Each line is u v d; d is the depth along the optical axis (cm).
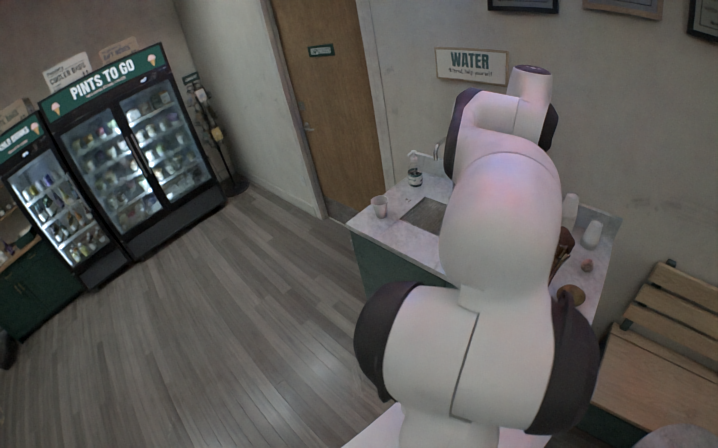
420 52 116.9
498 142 27.2
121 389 164.4
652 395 76.0
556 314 18.0
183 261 275.4
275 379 167.5
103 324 218.8
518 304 19.4
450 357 19.3
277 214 310.8
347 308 203.6
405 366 21.1
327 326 194.3
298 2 155.3
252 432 140.5
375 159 192.8
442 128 133.0
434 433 21.4
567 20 69.0
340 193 250.1
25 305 201.1
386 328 22.6
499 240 18.6
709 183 56.2
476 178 23.2
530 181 21.0
